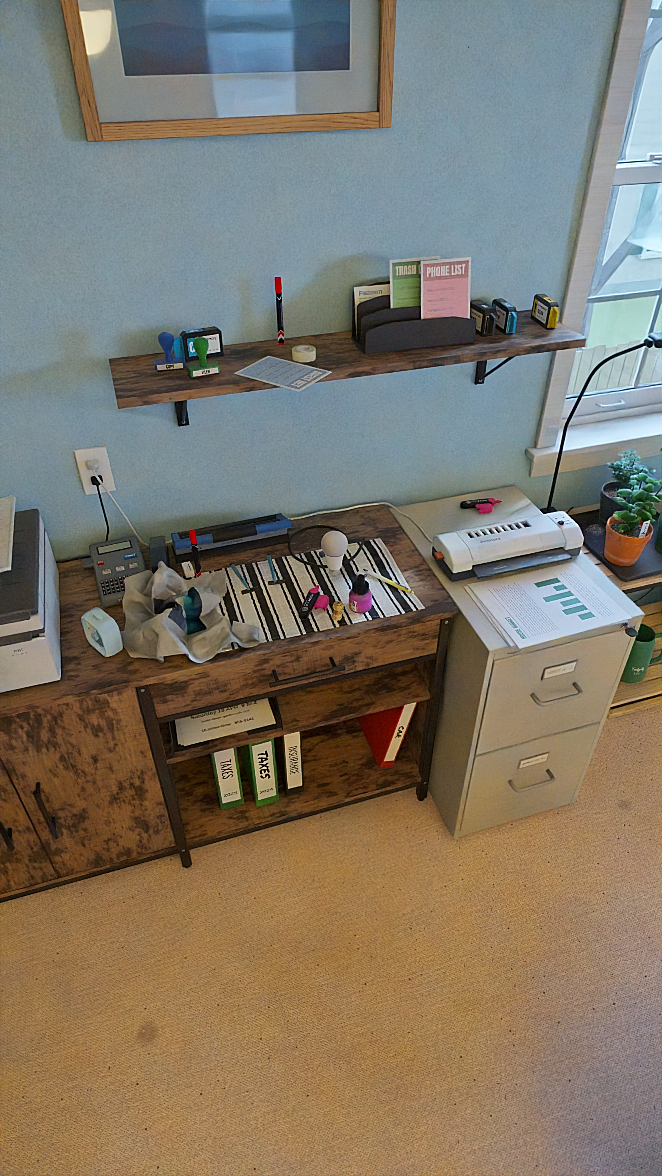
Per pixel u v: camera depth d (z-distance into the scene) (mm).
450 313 1472
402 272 1437
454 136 1392
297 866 1852
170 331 1454
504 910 1756
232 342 1506
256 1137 1402
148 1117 1430
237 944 1697
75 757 1475
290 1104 1445
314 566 1640
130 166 1260
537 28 1322
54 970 1653
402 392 1705
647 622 2381
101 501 1570
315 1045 1528
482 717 1595
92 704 1399
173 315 1436
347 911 1757
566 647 1525
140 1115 1432
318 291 1496
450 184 1445
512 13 1295
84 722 1422
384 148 1367
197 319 1456
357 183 1391
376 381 1666
